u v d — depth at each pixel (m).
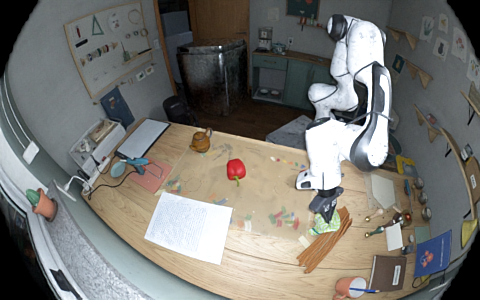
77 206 0.347
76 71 0.616
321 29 1.536
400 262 0.267
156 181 0.589
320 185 0.363
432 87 0.559
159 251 0.399
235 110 2.199
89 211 0.430
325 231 0.412
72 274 0.093
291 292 0.313
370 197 0.506
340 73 0.494
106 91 0.961
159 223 0.470
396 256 0.301
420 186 0.457
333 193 0.369
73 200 0.359
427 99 0.645
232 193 0.565
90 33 0.576
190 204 0.530
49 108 0.471
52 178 0.303
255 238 0.449
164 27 2.755
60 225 0.154
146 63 1.303
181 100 1.357
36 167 0.200
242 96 2.252
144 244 0.408
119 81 1.064
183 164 0.656
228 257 0.405
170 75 1.718
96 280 0.111
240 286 0.338
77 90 0.680
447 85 0.371
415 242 0.302
